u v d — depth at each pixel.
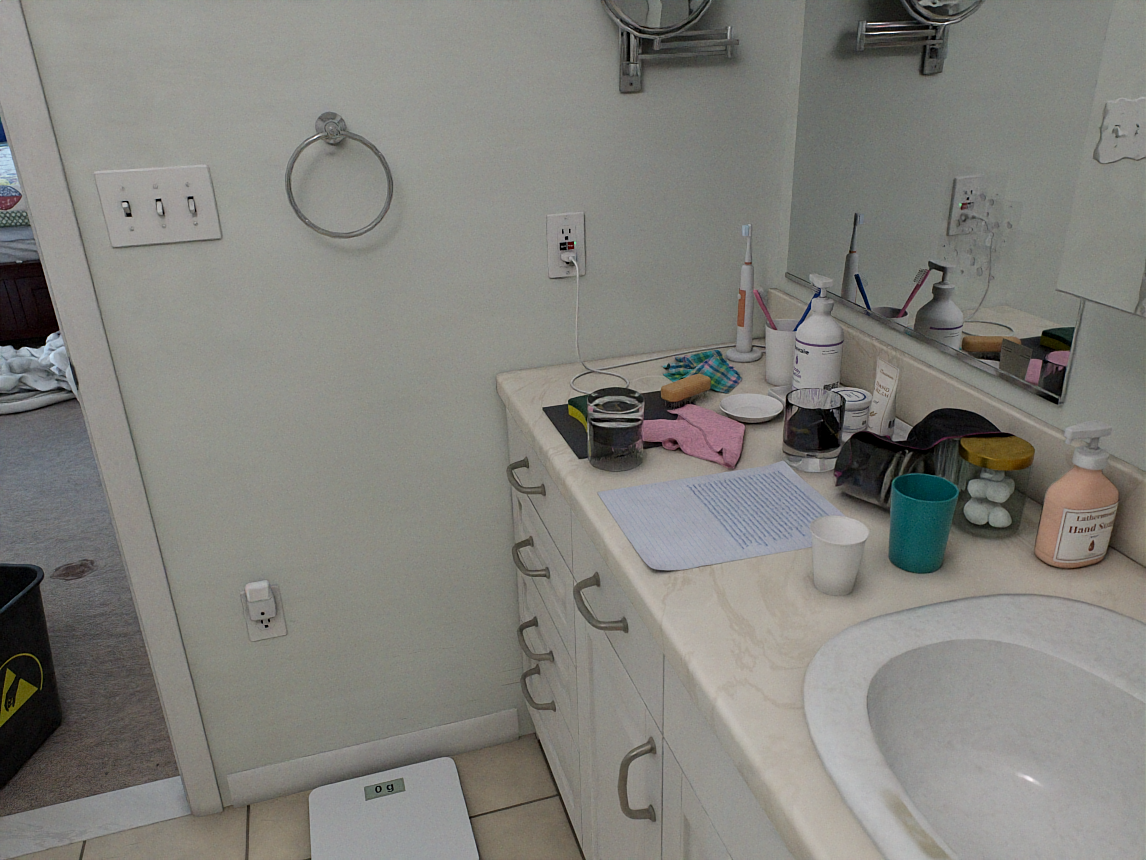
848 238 1.519
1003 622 0.927
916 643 0.903
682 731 1.006
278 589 1.725
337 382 1.608
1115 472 1.055
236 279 1.494
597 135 1.573
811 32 1.536
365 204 1.506
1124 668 0.859
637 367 1.685
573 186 1.595
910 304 1.388
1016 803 0.901
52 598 2.605
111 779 1.965
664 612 0.987
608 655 1.261
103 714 2.153
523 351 1.687
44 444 3.592
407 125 1.478
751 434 1.399
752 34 1.584
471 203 1.556
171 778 1.956
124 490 1.561
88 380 1.476
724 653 0.920
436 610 1.850
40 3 1.280
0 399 3.909
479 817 1.836
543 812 1.842
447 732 1.966
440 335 1.629
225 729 1.814
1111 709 0.850
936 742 0.936
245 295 1.507
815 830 0.719
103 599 2.591
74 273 1.410
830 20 1.480
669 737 1.053
